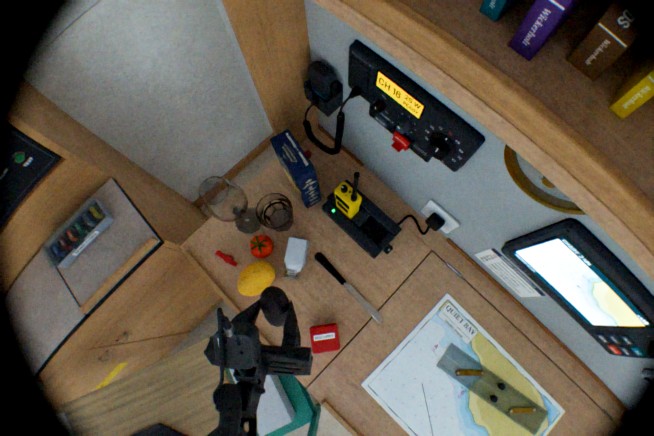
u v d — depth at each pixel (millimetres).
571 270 444
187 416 632
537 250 478
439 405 664
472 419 655
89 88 764
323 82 563
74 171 616
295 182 634
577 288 463
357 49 455
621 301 396
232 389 365
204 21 899
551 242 436
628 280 365
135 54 805
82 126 811
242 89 1259
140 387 646
